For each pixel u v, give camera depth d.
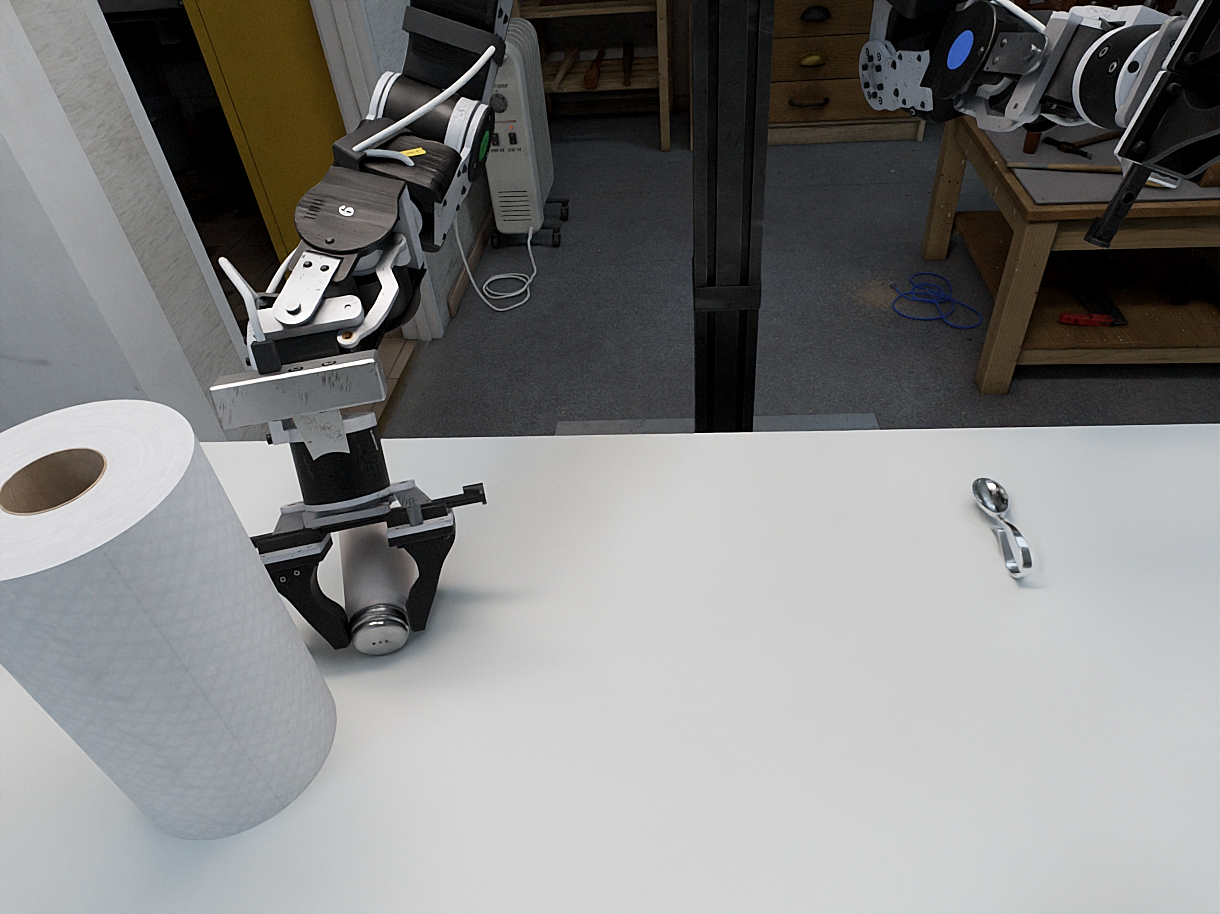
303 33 1.976
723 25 0.613
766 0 0.601
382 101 0.592
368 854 0.465
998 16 0.557
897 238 2.509
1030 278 1.698
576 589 0.602
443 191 0.564
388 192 0.531
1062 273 1.992
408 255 0.545
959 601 0.568
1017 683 0.517
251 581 0.428
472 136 0.598
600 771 0.493
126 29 3.433
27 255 0.946
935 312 2.178
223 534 0.403
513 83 2.240
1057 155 1.769
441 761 0.506
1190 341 1.778
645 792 0.481
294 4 1.935
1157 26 0.442
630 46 3.315
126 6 2.893
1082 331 1.836
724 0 0.602
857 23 2.815
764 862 0.446
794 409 1.909
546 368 2.113
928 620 0.558
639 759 0.497
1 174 0.881
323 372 0.450
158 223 1.093
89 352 1.033
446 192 0.570
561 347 2.183
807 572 0.598
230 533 0.411
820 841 0.452
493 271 2.540
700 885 0.439
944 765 0.480
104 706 0.387
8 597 0.334
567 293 2.401
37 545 0.342
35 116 0.892
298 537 0.530
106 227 0.999
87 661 0.366
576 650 0.561
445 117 0.596
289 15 1.952
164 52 3.577
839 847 0.449
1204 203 1.565
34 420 0.412
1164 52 0.426
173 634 0.383
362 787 0.496
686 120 3.439
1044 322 1.874
